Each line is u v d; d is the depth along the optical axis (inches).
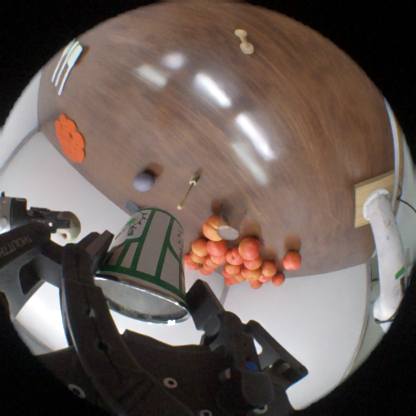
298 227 15.71
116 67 5.81
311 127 6.88
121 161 16.44
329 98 4.17
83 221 22.09
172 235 4.63
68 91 6.80
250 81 6.12
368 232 10.03
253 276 23.54
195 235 26.13
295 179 11.09
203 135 11.02
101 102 9.26
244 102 7.65
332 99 4.06
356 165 6.47
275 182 12.29
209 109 8.93
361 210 8.44
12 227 2.72
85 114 10.57
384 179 4.26
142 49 4.52
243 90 6.89
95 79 6.52
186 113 9.67
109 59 4.73
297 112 6.56
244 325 2.81
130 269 2.79
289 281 29.58
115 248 3.35
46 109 8.18
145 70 6.49
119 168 17.71
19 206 3.47
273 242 20.13
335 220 12.14
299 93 5.30
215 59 5.27
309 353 12.59
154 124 11.14
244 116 8.58
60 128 12.36
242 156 11.50
